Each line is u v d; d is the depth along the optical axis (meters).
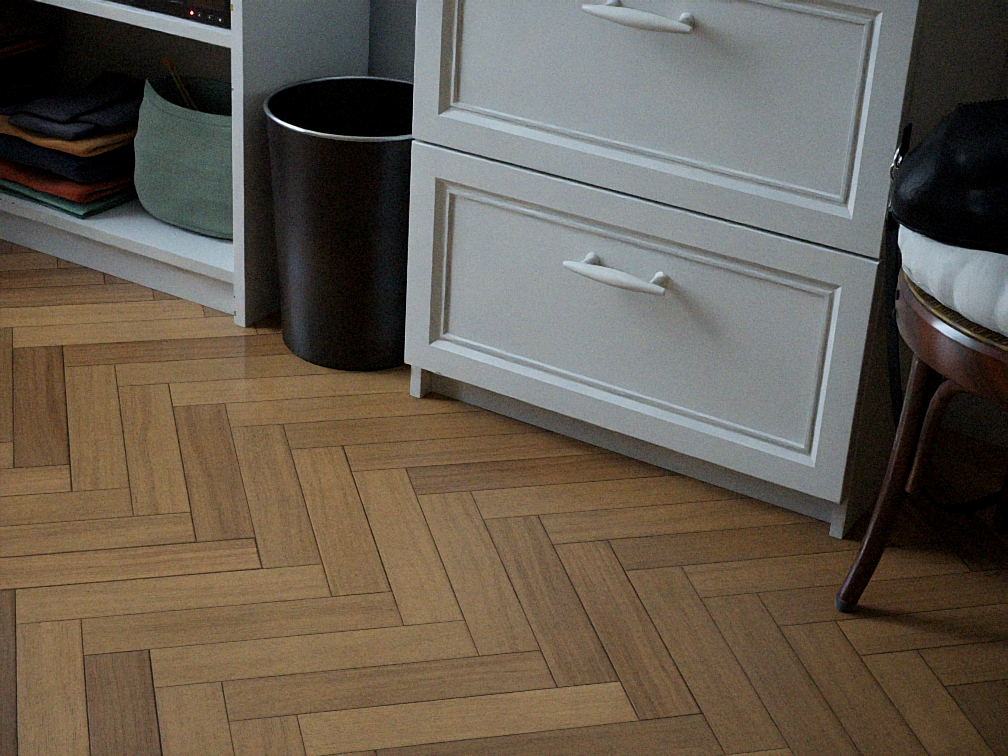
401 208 2.259
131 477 2.086
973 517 2.112
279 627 1.836
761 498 2.119
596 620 1.879
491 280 2.161
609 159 2.006
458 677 1.777
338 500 2.066
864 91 1.829
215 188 2.486
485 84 2.065
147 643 1.798
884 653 1.854
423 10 2.063
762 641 1.861
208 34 2.323
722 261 1.987
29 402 2.235
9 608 1.838
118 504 2.031
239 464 2.127
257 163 2.381
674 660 1.823
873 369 1.968
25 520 1.990
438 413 2.270
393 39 2.554
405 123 2.423
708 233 1.974
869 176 1.852
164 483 2.078
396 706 1.730
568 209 2.058
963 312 1.635
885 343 1.981
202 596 1.877
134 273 2.566
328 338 2.341
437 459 2.164
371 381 2.338
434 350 2.235
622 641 1.848
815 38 1.837
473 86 2.075
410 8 2.520
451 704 1.737
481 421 2.257
